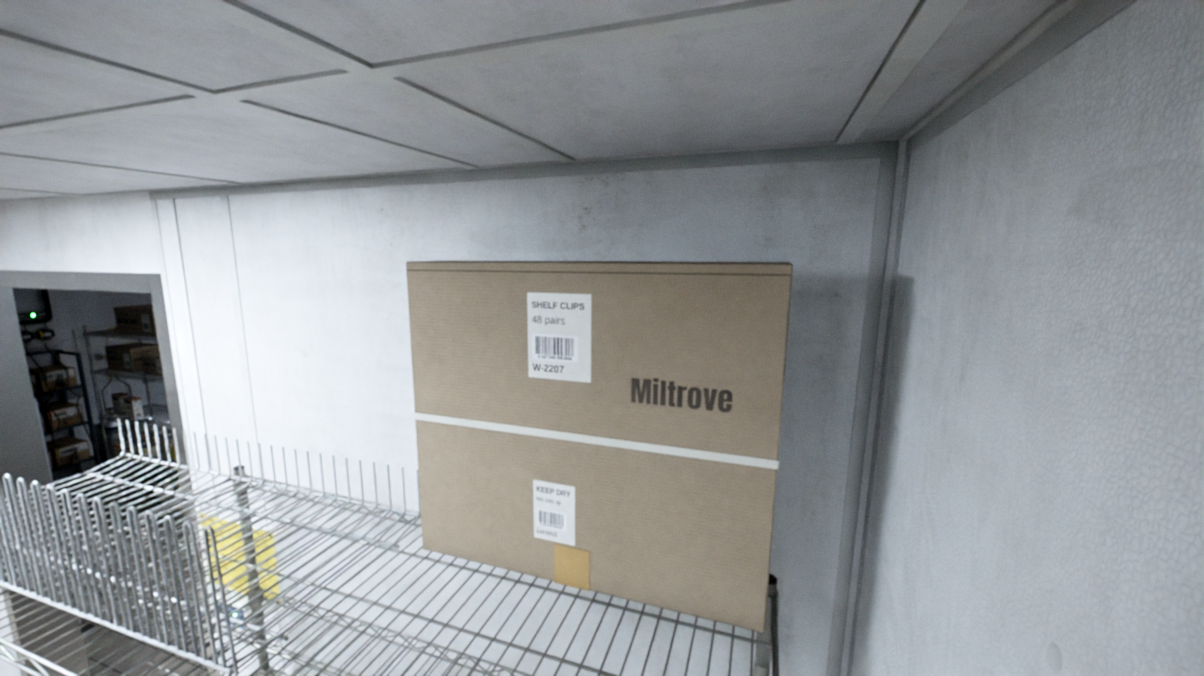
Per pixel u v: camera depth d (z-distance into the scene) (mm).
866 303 763
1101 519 269
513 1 318
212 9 320
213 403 1350
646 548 767
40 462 2051
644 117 597
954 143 530
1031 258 359
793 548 867
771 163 776
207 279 1276
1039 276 347
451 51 398
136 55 403
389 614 1248
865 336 771
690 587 752
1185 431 221
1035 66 367
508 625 1119
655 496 747
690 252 844
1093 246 292
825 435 817
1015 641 346
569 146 764
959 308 486
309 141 722
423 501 910
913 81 472
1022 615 339
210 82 468
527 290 765
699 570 743
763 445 679
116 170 975
